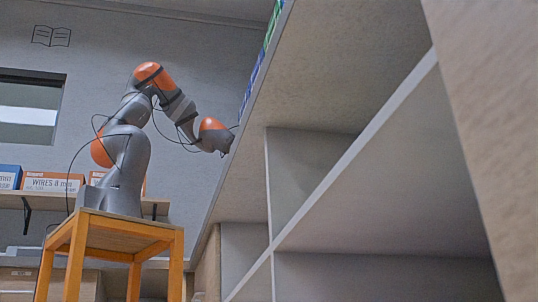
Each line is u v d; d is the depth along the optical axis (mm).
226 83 3358
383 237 846
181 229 1676
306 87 908
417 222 781
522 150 283
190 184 2927
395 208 721
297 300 863
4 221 2581
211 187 2948
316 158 1020
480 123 321
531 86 280
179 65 3343
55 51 3173
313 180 992
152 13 3496
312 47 807
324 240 849
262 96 929
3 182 2496
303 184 982
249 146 1105
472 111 330
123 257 1865
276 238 878
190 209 2849
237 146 1103
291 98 939
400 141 536
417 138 531
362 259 930
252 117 995
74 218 1501
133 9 3496
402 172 608
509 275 286
